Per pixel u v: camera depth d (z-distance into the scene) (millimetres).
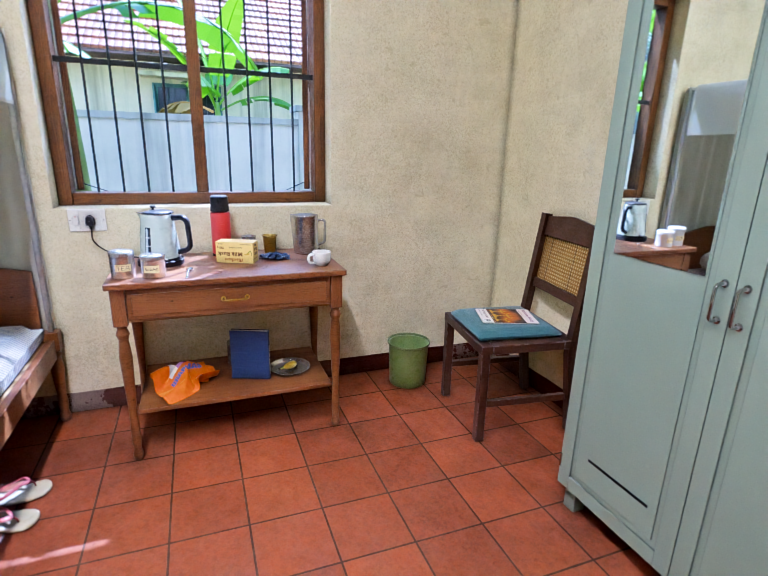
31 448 2023
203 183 2326
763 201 1044
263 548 1551
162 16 4634
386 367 2841
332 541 1585
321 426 2237
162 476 1874
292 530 1627
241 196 2402
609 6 1989
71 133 2178
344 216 2505
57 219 2068
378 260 2638
